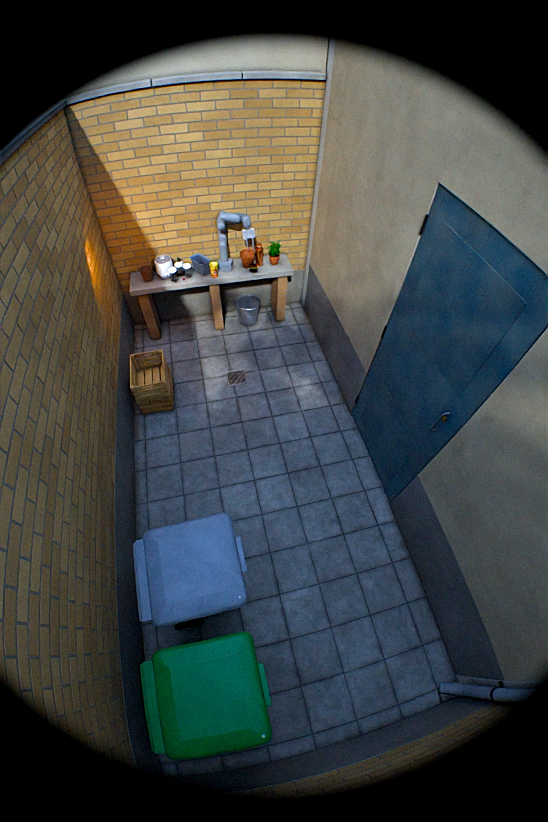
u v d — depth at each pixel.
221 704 1.281
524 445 1.322
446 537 1.988
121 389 2.846
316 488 2.779
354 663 2.085
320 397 3.311
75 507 1.615
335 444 3.018
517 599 1.442
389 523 2.631
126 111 2.147
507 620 1.516
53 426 1.543
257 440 3.015
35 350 1.475
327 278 3.156
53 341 1.681
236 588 1.557
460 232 1.447
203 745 1.189
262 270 3.328
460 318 1.575
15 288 1.345
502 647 1.556
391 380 2.355
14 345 1.291
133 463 2.817
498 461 1.485
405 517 2.477
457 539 1.880
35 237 1.568
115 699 1.485
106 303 2.782
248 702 1.292
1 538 1.009
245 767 1.708
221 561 1.617
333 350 3.348
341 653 2.119
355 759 1.487
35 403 1.406
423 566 2.312
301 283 3.903
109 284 2.959
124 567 2.113
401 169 1.734
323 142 2.597
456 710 1.702
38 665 0.999
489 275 1.341
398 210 1.861
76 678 1.211
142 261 3.215
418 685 2.001
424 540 2.252
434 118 1.372
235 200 2.952
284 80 2.214
